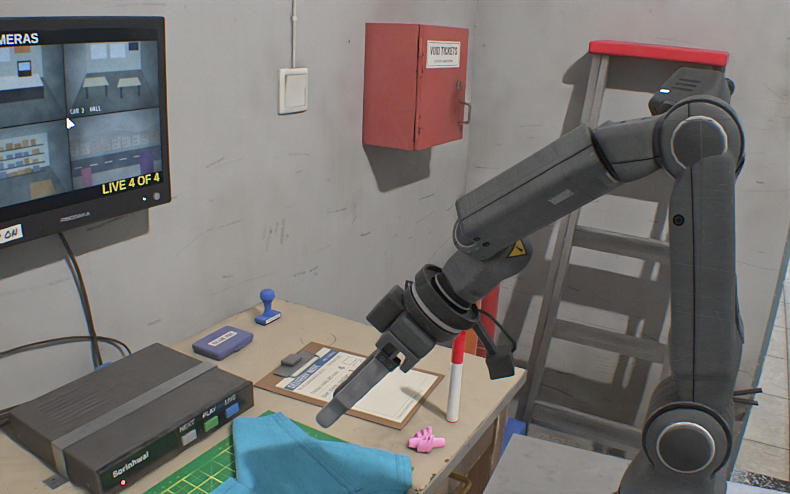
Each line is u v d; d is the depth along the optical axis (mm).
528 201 481
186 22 1001
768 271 1690
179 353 975
